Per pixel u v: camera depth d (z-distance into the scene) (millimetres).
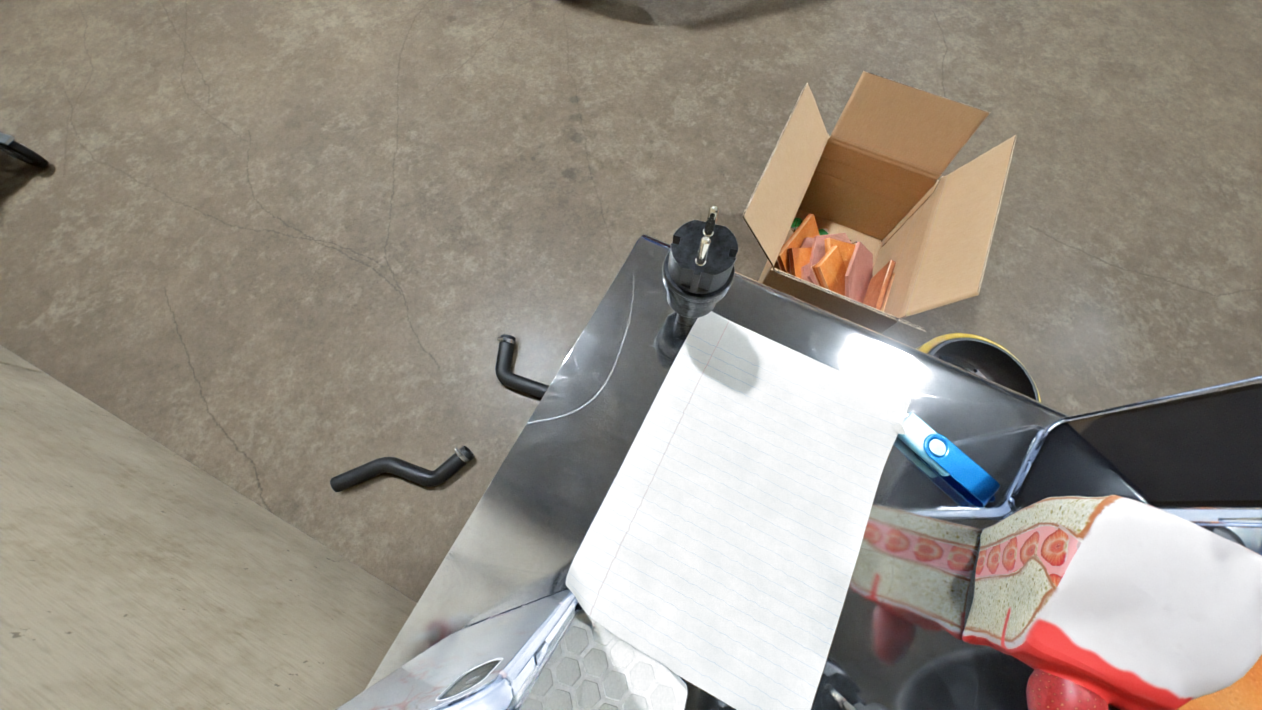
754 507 250
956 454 251
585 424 267
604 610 221
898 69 1638
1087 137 1530
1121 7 1763
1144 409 215
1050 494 229
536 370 1229
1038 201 1436
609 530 245
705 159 1488
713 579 237
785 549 243
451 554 242
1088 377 1231
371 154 1488
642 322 290
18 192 1427
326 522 1092
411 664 171
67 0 1745
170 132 1516
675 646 224
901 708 219
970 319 1290
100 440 1003
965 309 1301
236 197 1425
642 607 230
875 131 1092
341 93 1582
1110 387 1221
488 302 1301
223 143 1501
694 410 269
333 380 1217
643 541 243
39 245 1360
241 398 1198
